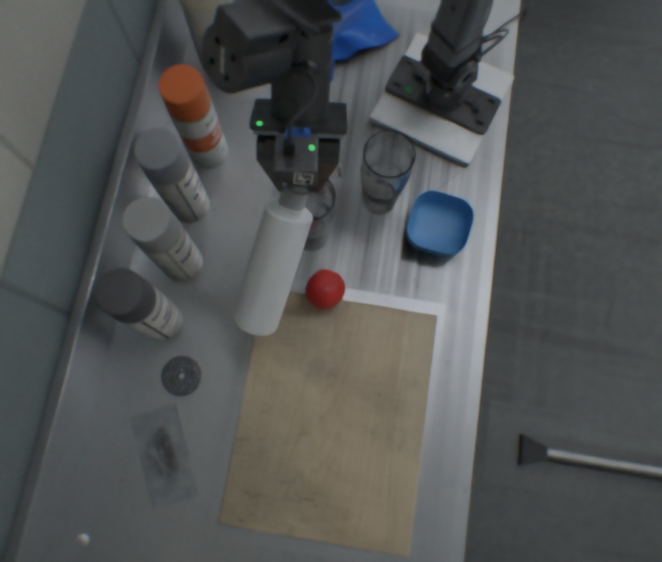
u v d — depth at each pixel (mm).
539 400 1792
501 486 1729
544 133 2014
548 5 2141
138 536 852
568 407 1787
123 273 743
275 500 860
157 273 950
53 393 783
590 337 1841
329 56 582
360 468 872
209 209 978
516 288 1878
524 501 1720
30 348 719
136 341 922
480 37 829
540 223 1933
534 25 2119
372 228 972
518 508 1715
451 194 938
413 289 947
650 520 1710
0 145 599
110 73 815
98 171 826
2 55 580
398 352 916
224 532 854
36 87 645
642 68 2079
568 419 1779
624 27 2120
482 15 773
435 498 869
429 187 991
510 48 1058
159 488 866
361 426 887
